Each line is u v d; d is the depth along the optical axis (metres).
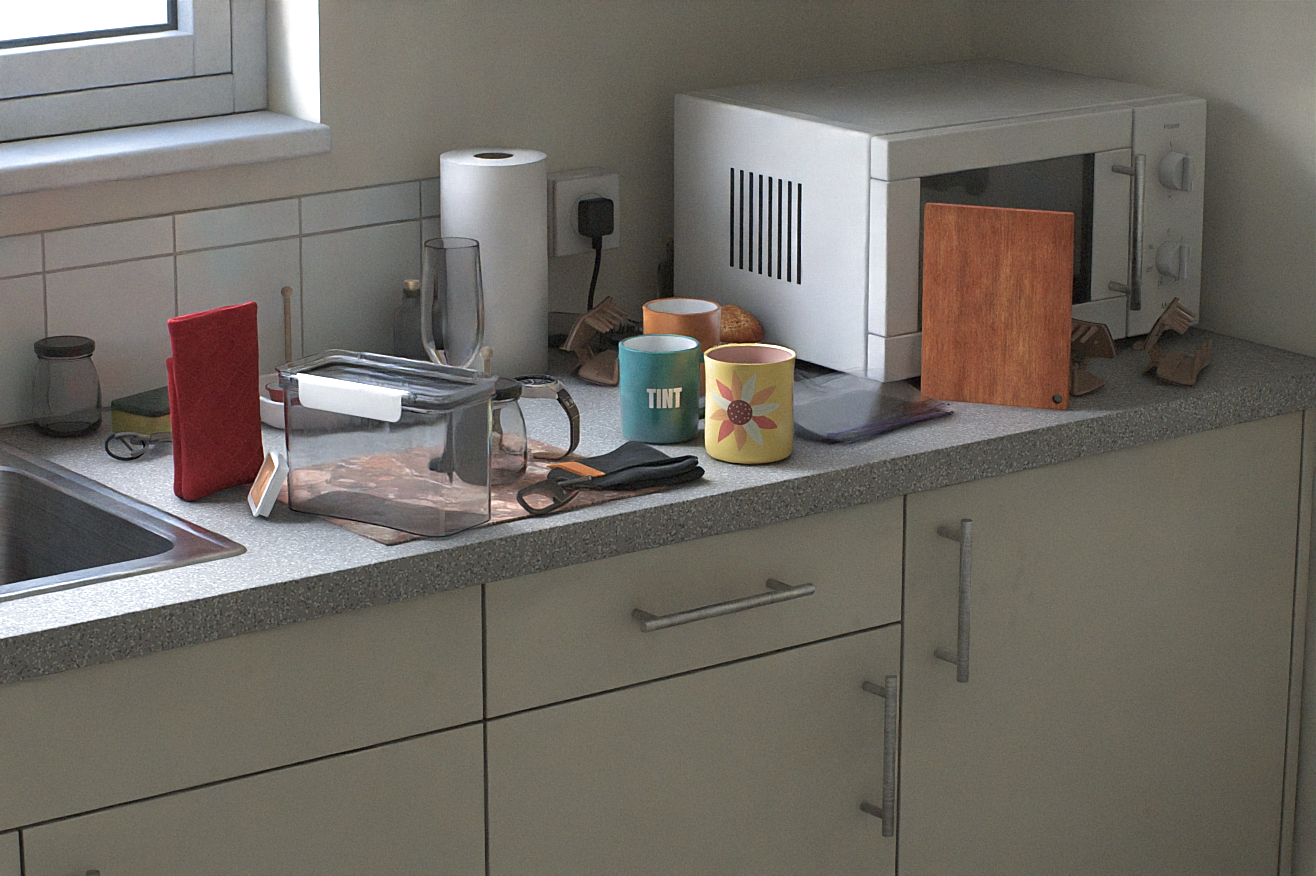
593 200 3.957
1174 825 3.958
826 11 4.179
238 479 3.412
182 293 3.736
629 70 4.027
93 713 3.096
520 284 3.816
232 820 3.206
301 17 3.796
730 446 3.505
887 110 3.867
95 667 3.088
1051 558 3.753
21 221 3.612
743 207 3.907
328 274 3.839
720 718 3.526
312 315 3.837
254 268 3.782
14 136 3.699
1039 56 4.231
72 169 3.600
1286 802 4.066
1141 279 3.901
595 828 3.460
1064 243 3.672
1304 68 3.902
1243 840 4.035
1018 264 3.693
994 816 3.784
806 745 3.602
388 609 3.261
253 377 3.402
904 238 3.742
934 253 3.720
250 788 3.211
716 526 3.418
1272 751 4.032
